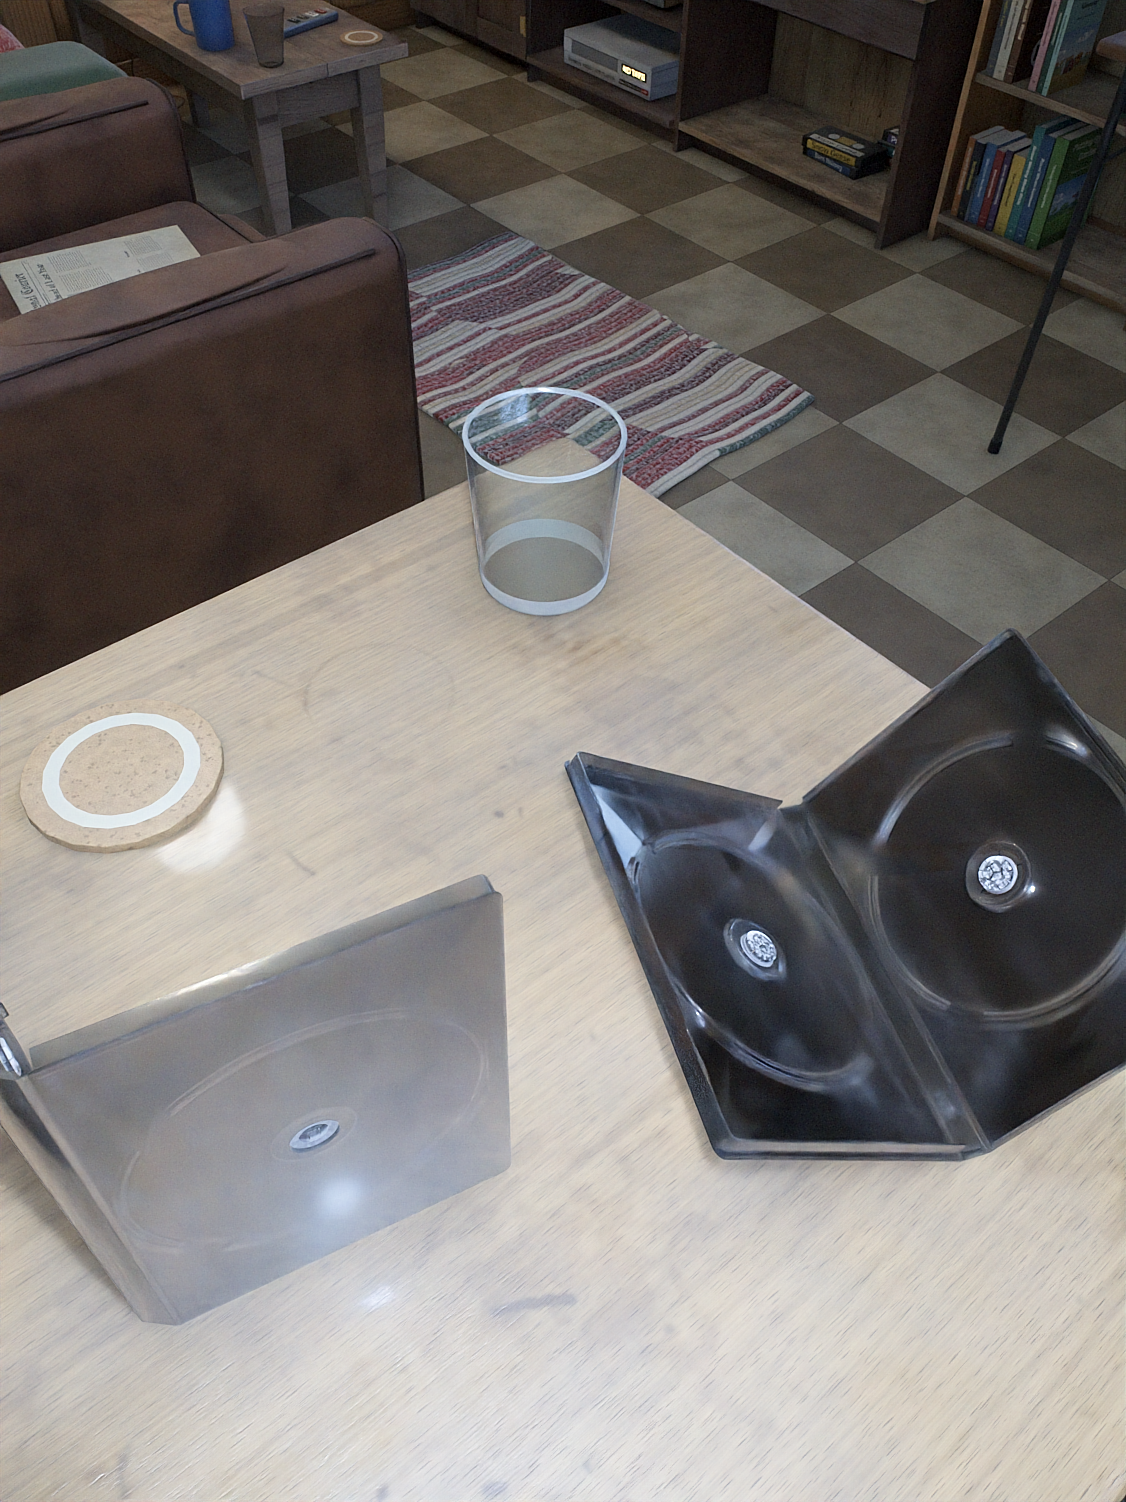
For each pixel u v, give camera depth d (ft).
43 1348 1.309
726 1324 1.337
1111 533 7.199
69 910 1.685
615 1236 1.399
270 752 1.887
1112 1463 1.253
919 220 9.673
